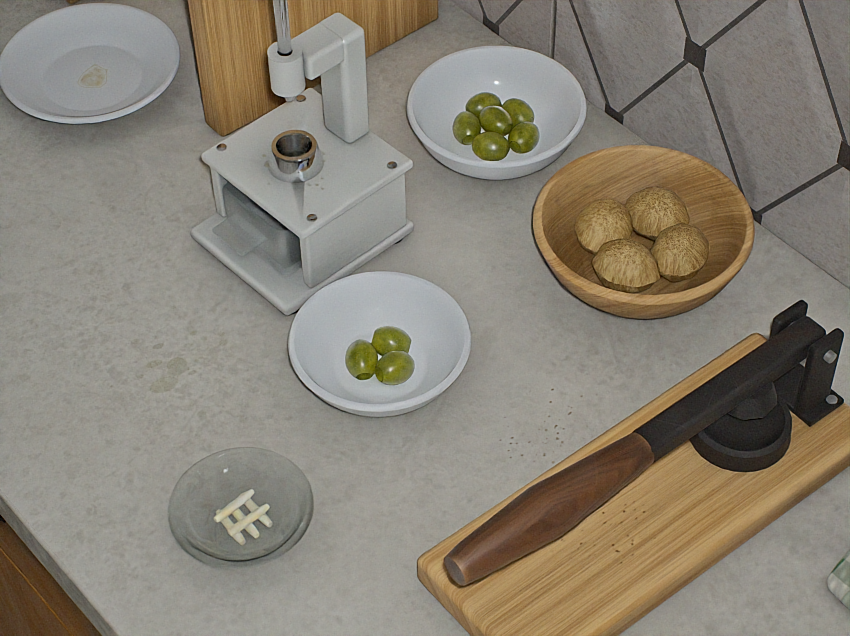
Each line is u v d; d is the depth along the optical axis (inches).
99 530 35.82
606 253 38.58
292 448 37.12
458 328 37.95
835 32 36.13
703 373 37.28
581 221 39.45
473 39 45.90
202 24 40.98
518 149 42.15
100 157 43.15
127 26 45.62
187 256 40.88
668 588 34.04
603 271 38.59
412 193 42.14
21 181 42.63
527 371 38.42
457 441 37.18
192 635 34.15
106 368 38.67
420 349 38.59
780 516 35.67
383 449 37.07
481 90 43.77
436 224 41.44
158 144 43.43
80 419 37.73
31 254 41.01
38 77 44.71
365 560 35.23
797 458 35.76
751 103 39.40
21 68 44.62
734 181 41.34
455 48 45.67
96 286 40.30
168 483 36.57
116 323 39.54
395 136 43.48
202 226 40.86
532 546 32.10
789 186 39.83
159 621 34.37
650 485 35.37
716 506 35.01
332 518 35.92
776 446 35.41
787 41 37.42
